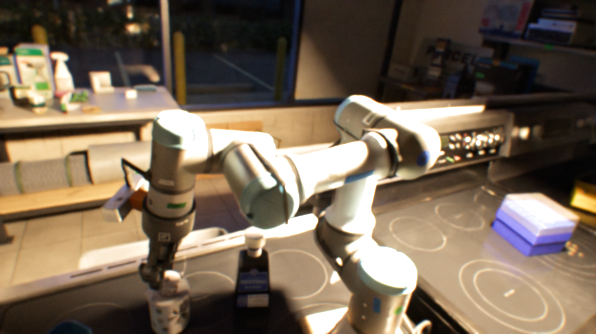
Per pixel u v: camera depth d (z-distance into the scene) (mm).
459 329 716
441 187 1244
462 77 2045
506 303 774
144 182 516
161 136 404
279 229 926
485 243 983
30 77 2039
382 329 530
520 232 958
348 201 574
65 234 2164
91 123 1992
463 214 1121
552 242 939
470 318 724
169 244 513
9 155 2300
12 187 2064
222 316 668
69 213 2365
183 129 406
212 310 678
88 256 1171
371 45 3563
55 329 501
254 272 645
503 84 2203
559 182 1448
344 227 584
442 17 3389
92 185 2359
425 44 3588
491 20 2831
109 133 2653
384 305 507
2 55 1959
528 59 2267
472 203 1197
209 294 714
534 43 2541
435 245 951
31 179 2104
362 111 511
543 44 2488
